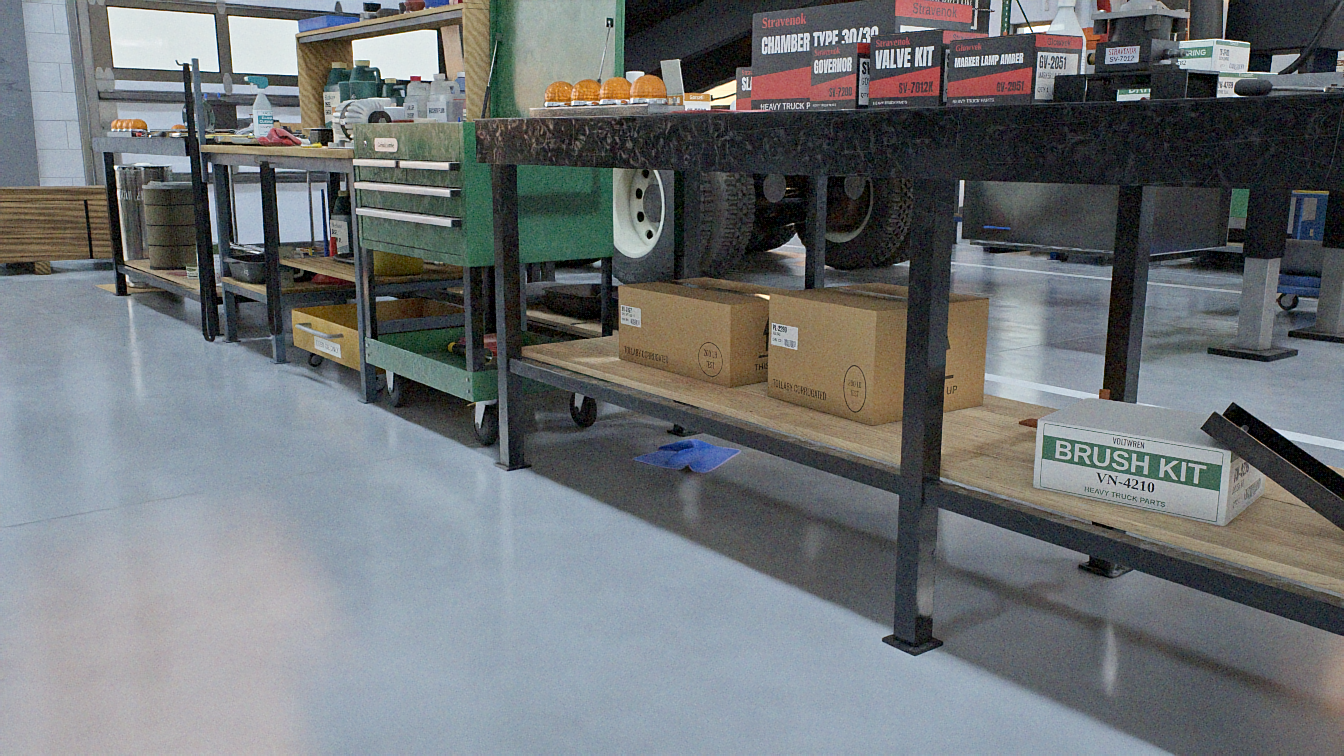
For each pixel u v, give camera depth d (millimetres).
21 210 7657
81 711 1895
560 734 1813
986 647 2127
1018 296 6858
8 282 7377
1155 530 1757
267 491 3055
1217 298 6766
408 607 2301
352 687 1969
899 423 2391
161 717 1873
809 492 3050
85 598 2354
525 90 3961
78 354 4970
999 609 2298
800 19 2409
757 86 2530
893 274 7972
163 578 2457
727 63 8475
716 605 2311
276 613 2275
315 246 7726
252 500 2980
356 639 2156
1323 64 5270
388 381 3988
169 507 2925
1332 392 4274
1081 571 2503
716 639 2155
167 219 6290
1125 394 2402
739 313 2708
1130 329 2373
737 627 2208
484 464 3307
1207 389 4320
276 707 1902
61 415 3888
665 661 2064
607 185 3552
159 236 6301
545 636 2167
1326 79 1512
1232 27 5400
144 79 8758
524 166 3364
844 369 2414
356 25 4752
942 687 1972
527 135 2883
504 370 3204
